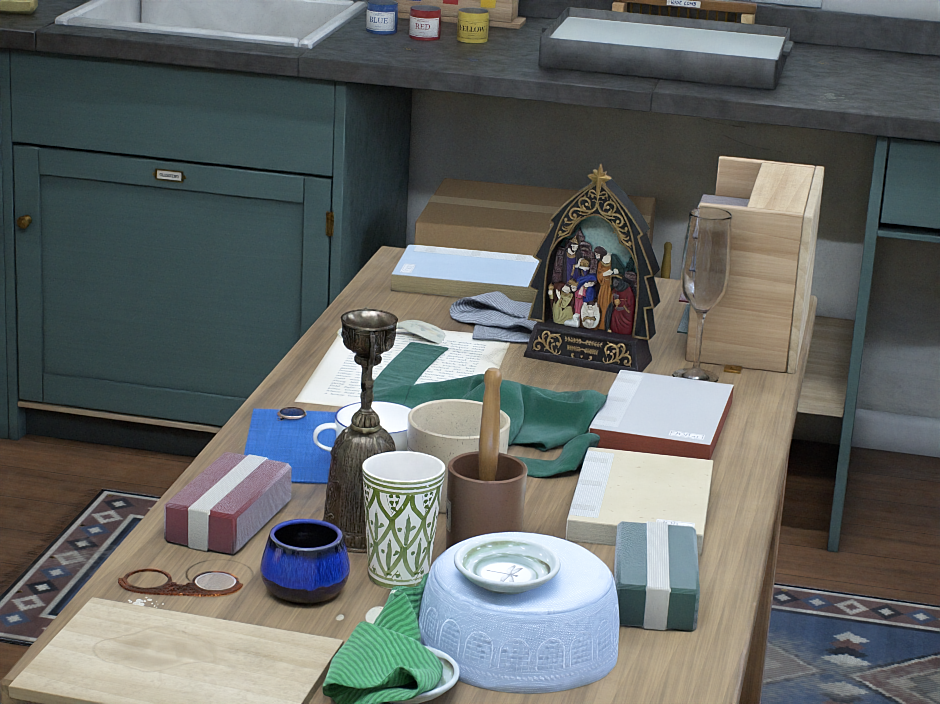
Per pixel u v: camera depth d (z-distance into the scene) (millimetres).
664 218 4695
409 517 2052
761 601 3104
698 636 2028
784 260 2664
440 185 4540
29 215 4366
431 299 2914
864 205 4589
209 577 2092
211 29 4649
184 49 4143
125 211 4325
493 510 2105
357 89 4217
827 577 4125
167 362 4418
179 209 4298
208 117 4211
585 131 4668
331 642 1955
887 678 3744
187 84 4197
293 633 1967
